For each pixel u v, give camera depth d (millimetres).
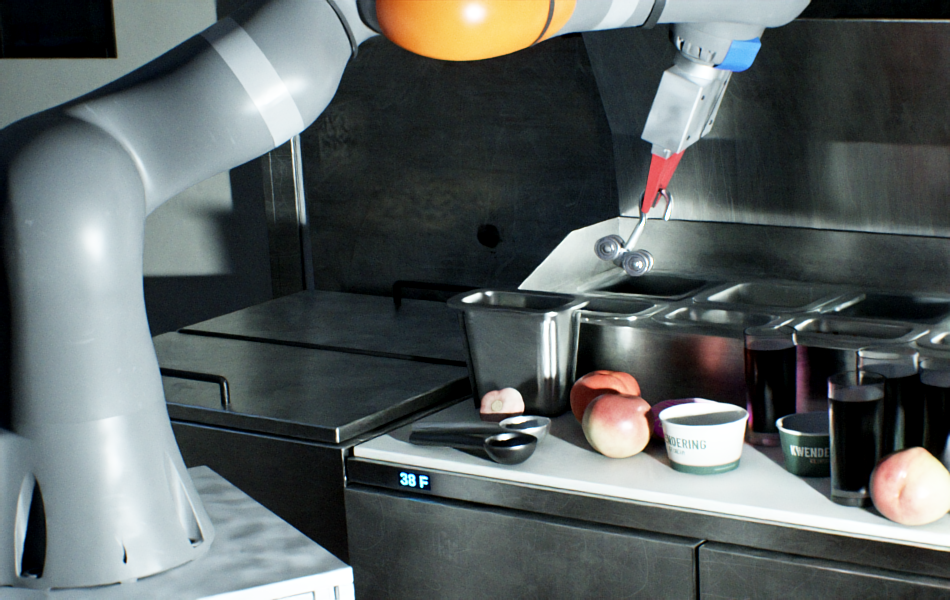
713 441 2144
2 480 1804
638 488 2126
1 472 1803
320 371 2630
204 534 1884
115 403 1805
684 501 2089
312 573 1806
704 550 2062
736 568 2044
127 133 1845
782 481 2121
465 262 3028
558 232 2917
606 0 1948
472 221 3003
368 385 2543
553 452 2276
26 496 1806
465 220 3010
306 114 1840
